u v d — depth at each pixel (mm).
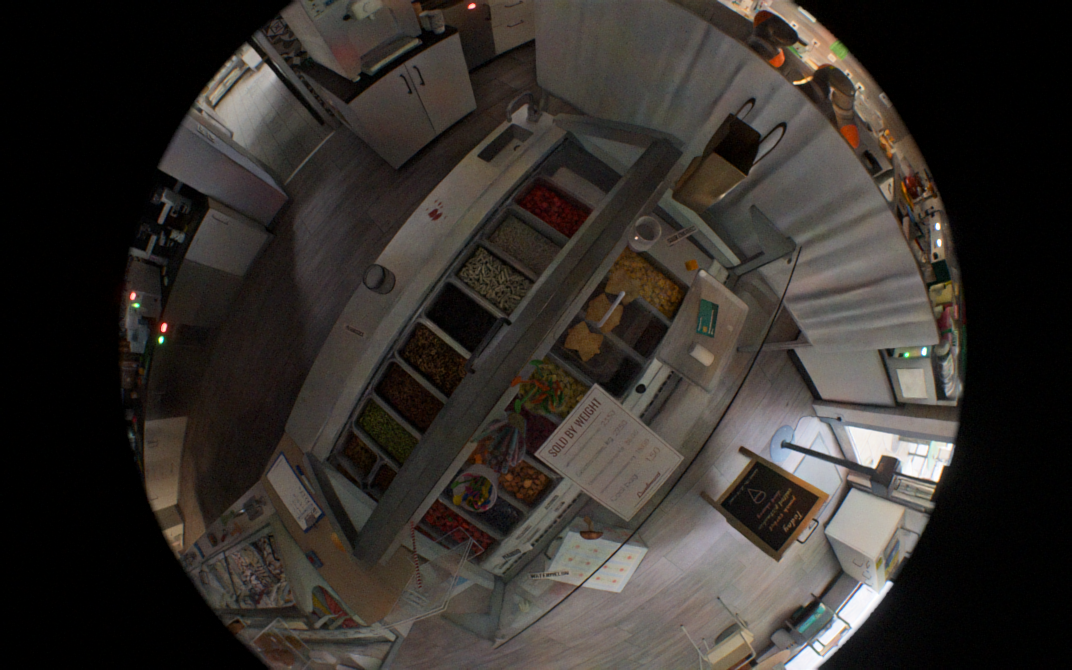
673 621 1754
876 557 886
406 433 1037
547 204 1084
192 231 1010
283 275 1918
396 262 970
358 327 958
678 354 698
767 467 1528
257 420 1852
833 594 1523
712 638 1724
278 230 1943
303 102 1546
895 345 587
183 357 1423
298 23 510
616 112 1032
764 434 1848
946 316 497
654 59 657
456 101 1679
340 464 987
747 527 1328
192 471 1799
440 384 1038
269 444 1841
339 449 1011
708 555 1796
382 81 1111
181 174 694
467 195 982
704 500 1825
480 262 1066
